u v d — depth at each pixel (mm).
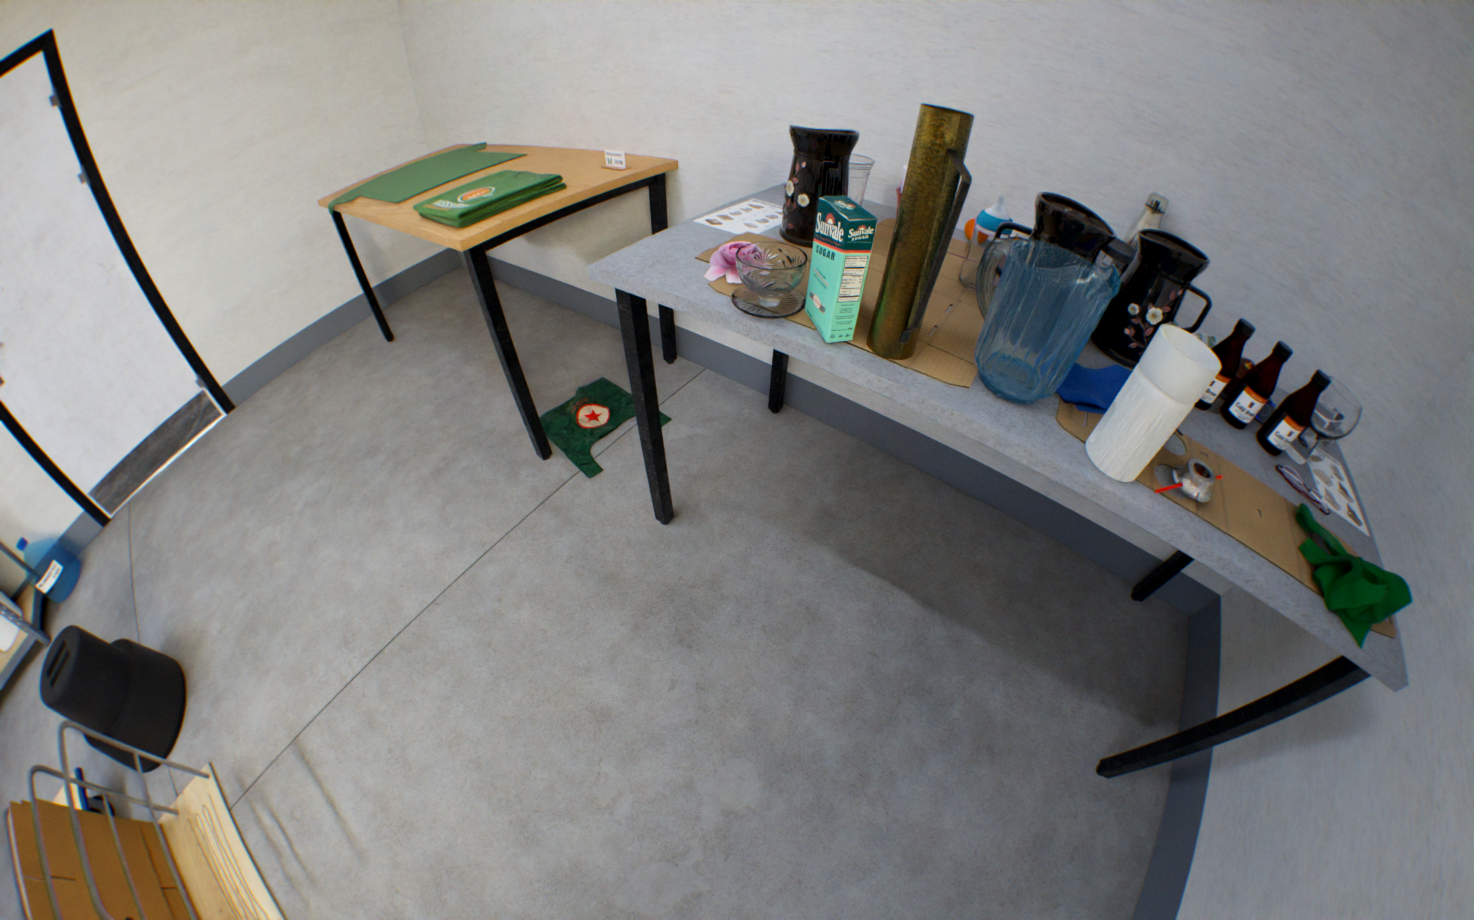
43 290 599
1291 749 529
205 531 1218
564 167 1271
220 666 917
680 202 1404
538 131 1506
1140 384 413
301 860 651
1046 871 759
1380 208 349
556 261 1983
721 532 1371
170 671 805
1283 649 699
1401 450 486
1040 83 674
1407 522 432
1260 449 544
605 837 833
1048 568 1308
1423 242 302
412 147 1901
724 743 990
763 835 856
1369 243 400
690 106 1145
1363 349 504
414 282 2347
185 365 1372
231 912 483
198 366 1435
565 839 821
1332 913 218
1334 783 378
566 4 1059
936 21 696
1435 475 374
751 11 867
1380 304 435
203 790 662
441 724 954
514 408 1692
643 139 1306
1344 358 547
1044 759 940
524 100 1430
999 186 871
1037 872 761
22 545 645
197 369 1435
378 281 2149
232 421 1629
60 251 616
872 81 863
